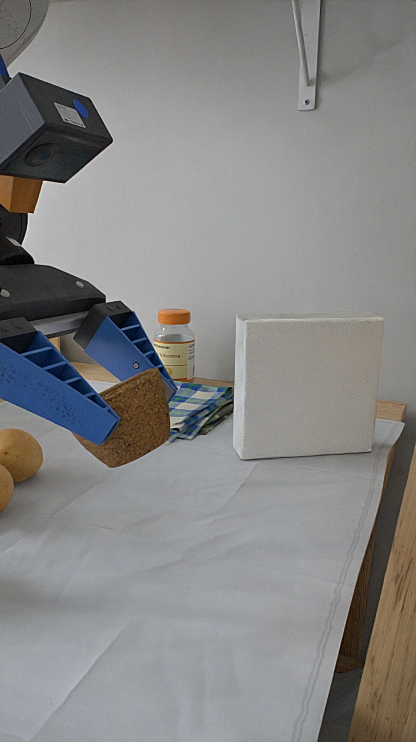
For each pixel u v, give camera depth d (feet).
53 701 1.065
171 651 1.191
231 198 2.964
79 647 1.199
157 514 1.731
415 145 2.606
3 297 1.114
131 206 3.176
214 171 2.966
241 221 2.972
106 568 1.465
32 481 1.929
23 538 1.593
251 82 2.804
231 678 1.125
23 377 1.042
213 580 1.424
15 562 1.484
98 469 2.026
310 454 2.153
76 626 1.259
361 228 2.767
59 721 1.024
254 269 3.002
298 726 1.021
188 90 2.923
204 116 2.923
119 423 1.126
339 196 2.772
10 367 1.033
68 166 1.216
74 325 1.323
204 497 1.839
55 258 3.427
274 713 1.047
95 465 2.058
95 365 3.403
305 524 1.688
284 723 1.027
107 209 3.233
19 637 1.224
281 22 2.697
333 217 2.803
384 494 3.012
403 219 2.691
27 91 1.034
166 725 1.019
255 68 2.783
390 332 2.823
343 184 2.753
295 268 2.924
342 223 2.794
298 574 1.452
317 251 2.866
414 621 1.011
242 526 1.672
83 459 2.106
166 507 1.773
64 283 1.300
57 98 1.102
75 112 1.134
